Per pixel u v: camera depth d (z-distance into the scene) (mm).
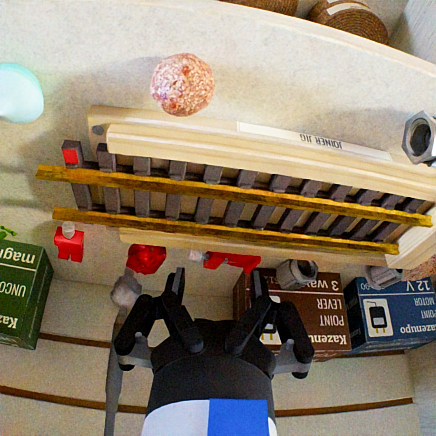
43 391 331
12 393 327
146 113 184
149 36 148
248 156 187
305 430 357
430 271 355
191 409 141
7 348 347
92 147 197
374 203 231
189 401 145
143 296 250
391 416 379
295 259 323
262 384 167
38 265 322
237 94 178
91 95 177
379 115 184
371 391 396
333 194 221
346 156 200
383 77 161
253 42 150
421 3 447
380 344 353
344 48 149
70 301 399
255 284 273
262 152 186
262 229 255
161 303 253
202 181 213
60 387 338
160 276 391
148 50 154
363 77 163
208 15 139
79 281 416
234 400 144
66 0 128
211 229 252
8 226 302
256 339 217
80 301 402
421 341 359
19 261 317
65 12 133
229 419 134
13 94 150
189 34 147
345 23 459
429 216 235
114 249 336
